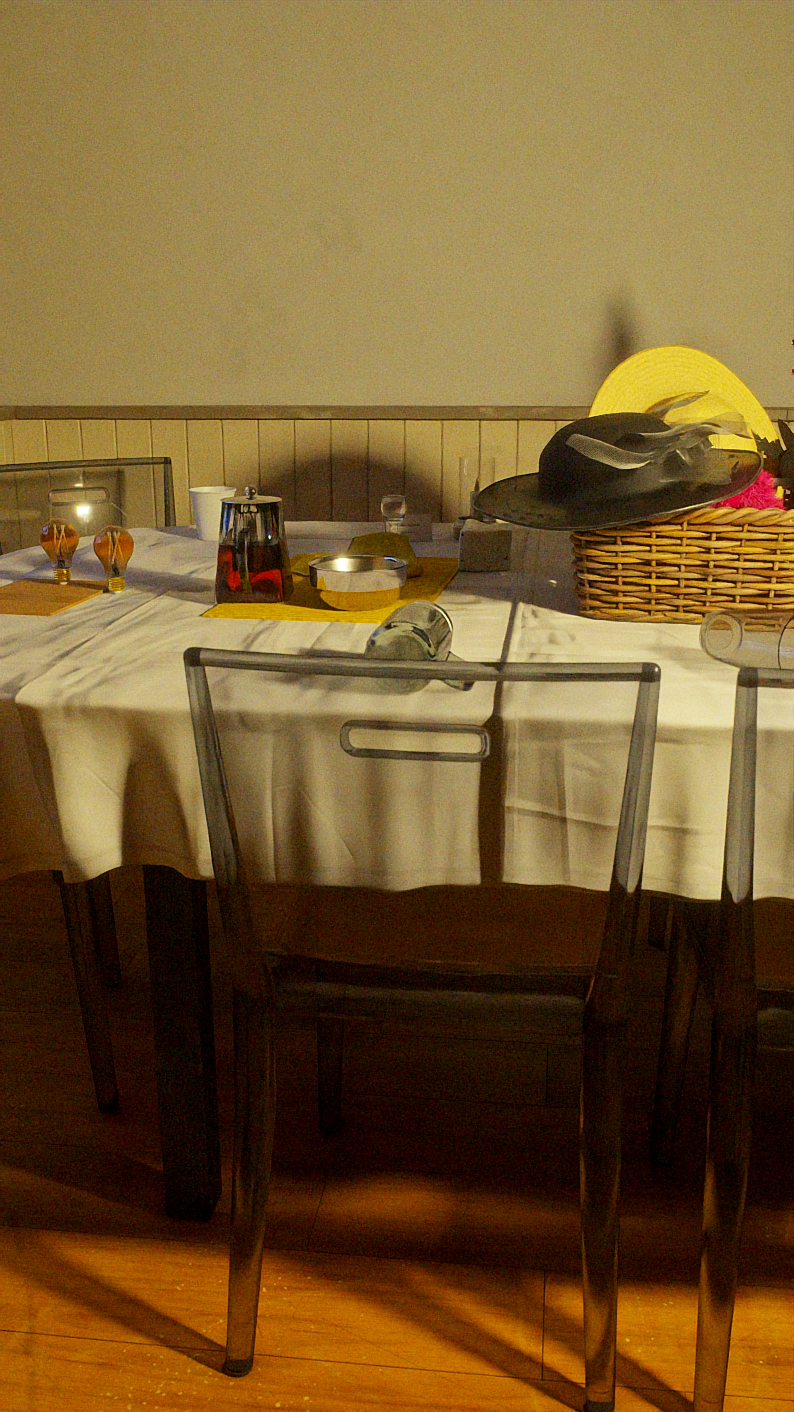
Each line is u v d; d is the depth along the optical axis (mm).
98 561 2227
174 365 3337
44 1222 1707
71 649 1614
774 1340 1499
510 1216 1716
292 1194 1762
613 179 3089
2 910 2633
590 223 3122
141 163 3210
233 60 3119
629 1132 1895
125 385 3367
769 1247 1653
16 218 3283
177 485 3377
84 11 3128
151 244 3261
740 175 3053
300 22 3077
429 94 3087
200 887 1609
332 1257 1641
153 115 3175
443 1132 1898
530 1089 2004
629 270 3141
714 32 2976
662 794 1339
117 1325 1528
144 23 3120
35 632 1706
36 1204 1743
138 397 3371
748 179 3053
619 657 1559
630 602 1733
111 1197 1757
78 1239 1675
